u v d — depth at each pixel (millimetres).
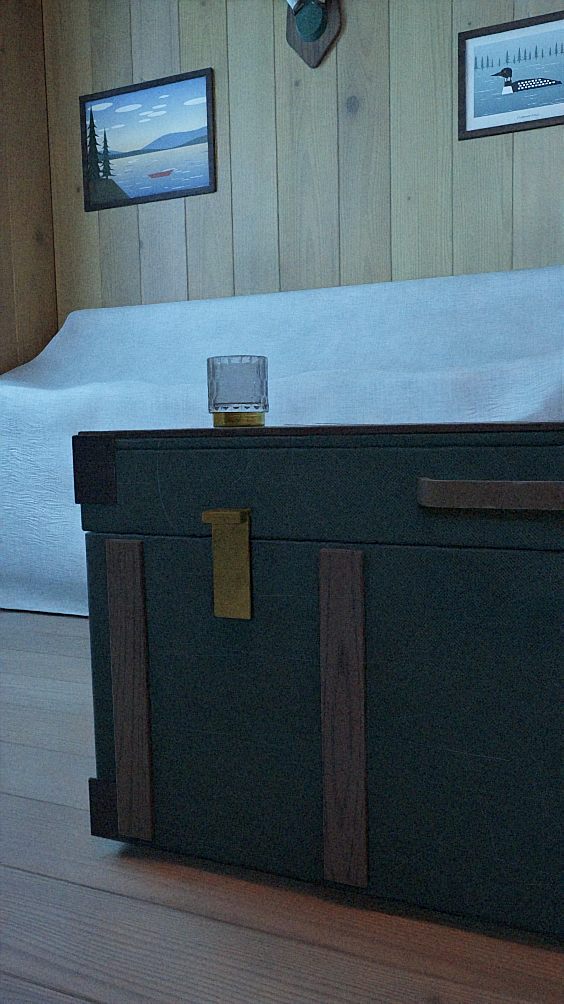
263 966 703
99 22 2862
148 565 836
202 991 674
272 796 804
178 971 699
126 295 2930
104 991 677
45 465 2062
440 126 2430
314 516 756
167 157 2800
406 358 2285
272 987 677
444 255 2463
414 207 2485
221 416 1027
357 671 744
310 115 2588
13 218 2838
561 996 659
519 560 684
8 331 2826
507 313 2258
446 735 726
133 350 2728
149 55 2796
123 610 843
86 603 2067
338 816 767
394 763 748
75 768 1121
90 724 1287
